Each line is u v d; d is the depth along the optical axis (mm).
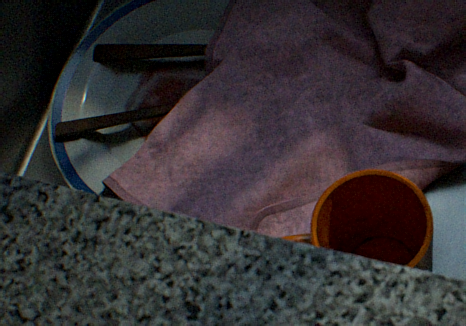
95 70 705
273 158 655
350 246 652
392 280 426
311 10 693
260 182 647
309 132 663
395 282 426
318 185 669
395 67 683
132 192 648
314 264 431
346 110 697
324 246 597
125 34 717
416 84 668
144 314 423
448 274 647
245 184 649
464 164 681
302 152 657
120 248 437
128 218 444
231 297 425
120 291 428
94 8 755
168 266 433
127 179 652
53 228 443
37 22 672
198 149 662
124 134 691
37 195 451
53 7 690
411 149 683
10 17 633
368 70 711
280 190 652
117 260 435
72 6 720
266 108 675
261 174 651
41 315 425
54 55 711
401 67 682
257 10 705
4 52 637
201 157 659
